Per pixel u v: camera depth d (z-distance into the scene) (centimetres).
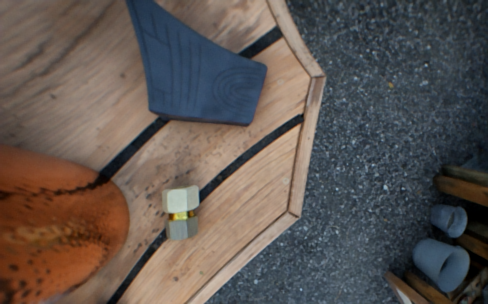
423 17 87.1
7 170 11.8
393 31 85.5
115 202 18.3
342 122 99.7
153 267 25.1
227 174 24.5
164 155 20.6
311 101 23.8
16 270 10.0
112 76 16.6
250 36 18.4
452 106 112.2
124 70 16.6
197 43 15.4
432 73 100.2
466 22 94.9
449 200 140.1
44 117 16.5
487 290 150.4
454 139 123.0
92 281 22.3
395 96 101.0
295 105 23.4
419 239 143.9
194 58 15.7
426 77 100.2
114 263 22.7
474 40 100.0
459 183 111.8
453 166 120.2
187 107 17.1
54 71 15.9
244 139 23.4
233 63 17.0
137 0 14.0
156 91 15.7
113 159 18.7
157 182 21.5
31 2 15.0
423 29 88.9
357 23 79.6
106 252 17.0
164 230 24.1
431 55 95.5
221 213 26.0
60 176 14.1
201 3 16.7
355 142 106.5
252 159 24.7
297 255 120.6
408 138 113.6
